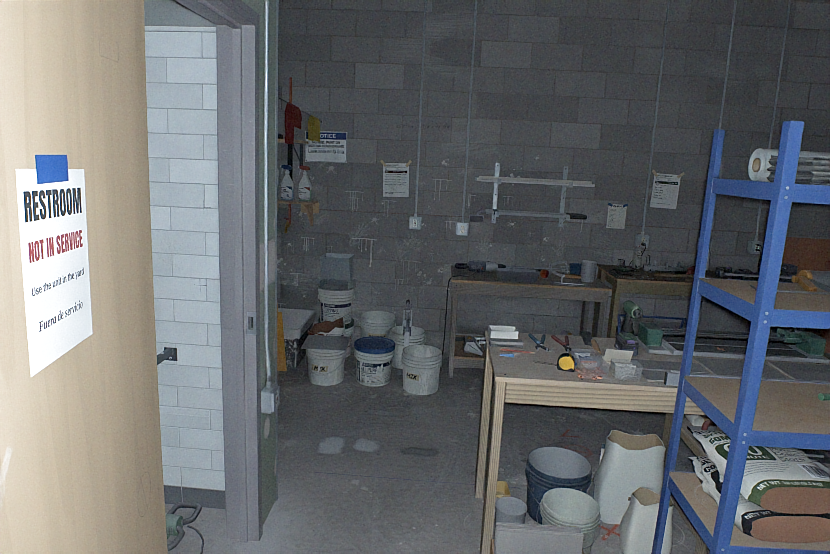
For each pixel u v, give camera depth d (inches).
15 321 28.25
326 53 182.51
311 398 157.24
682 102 178.13
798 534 69.33
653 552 89.35
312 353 165.32
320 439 134.60
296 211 193.05
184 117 91.82
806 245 182.18
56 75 32.10
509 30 177.37
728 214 183.33
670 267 179.27
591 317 193.31
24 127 28.74
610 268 182.04
